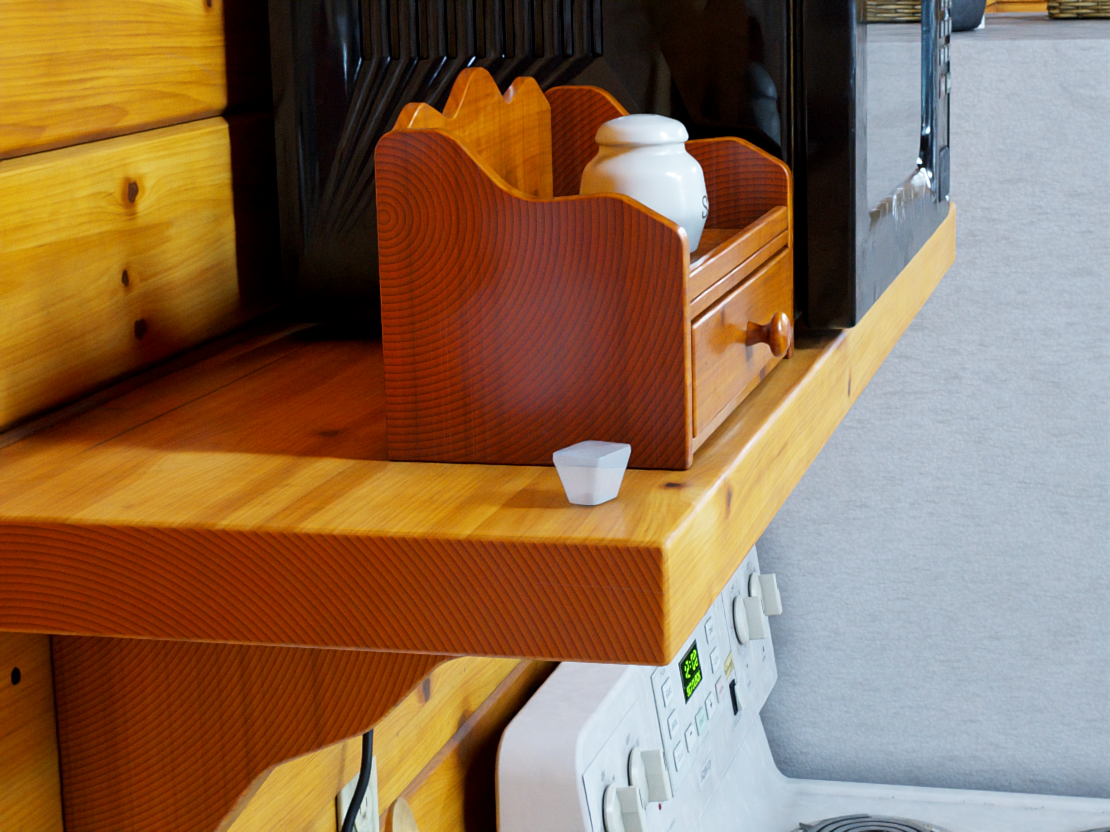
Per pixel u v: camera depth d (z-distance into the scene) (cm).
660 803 203.3
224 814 113.2
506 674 199.0
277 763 112.0
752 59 128.9
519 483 101.9
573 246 102.5
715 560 100.8
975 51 240.9
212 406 120.7
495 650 94.2
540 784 183.9
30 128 115.0
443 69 133.5
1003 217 243.5
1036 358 245.6
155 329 129.5
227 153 138.5
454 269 104.1
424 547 94.1
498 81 132.8
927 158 163.1
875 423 251.4
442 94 133.9
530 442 104.9
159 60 129.1
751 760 250.3
